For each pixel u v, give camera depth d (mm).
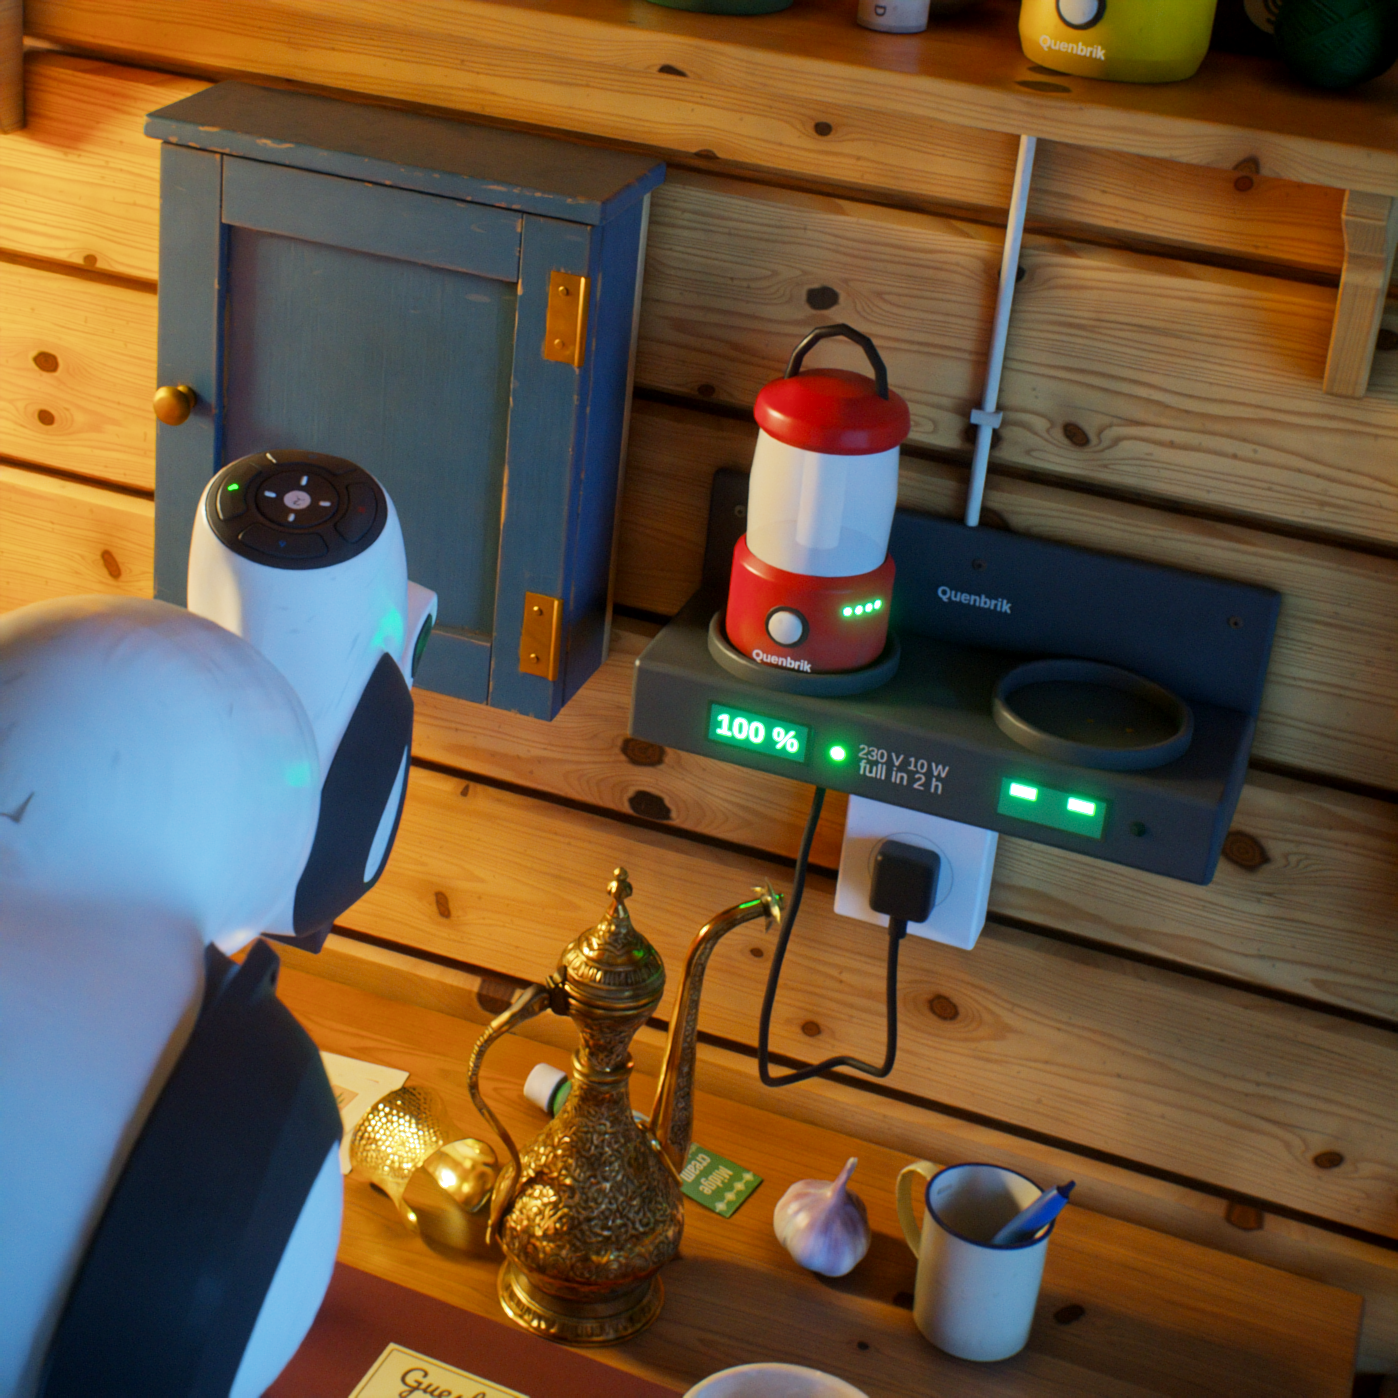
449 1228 1498
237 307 1488
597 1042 1378
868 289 1434
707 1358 1417
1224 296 1362
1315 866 1451
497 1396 1342
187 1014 599
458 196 1396
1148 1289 1497
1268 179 1334
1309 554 1394
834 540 1378
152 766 642
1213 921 1485
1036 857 1513
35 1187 560
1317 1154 1511
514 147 1448
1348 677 1407
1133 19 1186
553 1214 1396
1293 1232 1536
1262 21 1262
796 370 1388
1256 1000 1498
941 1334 1432
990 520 1453
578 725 1600
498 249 1405
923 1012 1578
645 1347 1421
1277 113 1169
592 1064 1390
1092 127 1165
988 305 1411
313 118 1470
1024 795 1361
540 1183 1405
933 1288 1428
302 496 998
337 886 972
